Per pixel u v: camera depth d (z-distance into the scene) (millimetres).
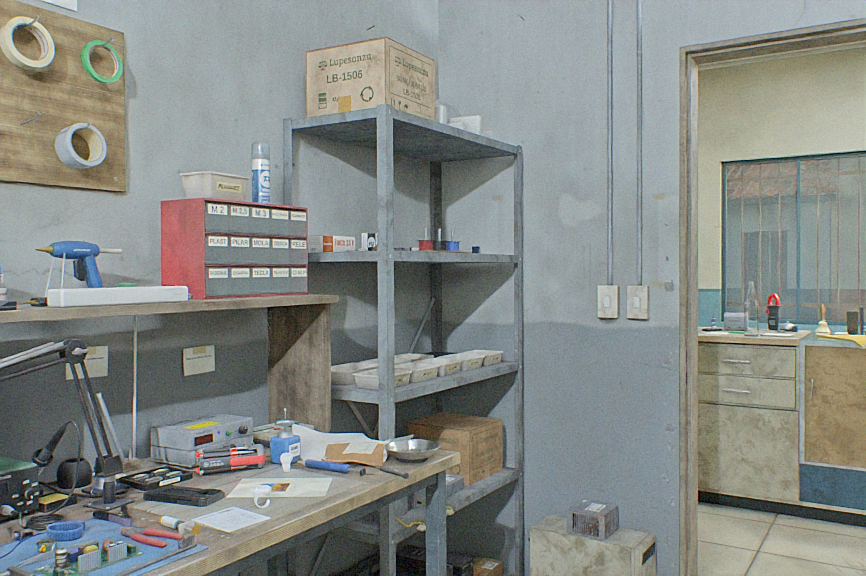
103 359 1860
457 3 3131
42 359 1734
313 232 2521
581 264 2864
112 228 1884
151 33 1978
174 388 2046
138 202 1948
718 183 5835
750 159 5750
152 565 1200
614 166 2789
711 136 5856
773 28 2494
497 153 2892
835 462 3854
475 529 3131
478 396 3112
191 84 2090
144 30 1960
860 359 3787
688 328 2699
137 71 1943
